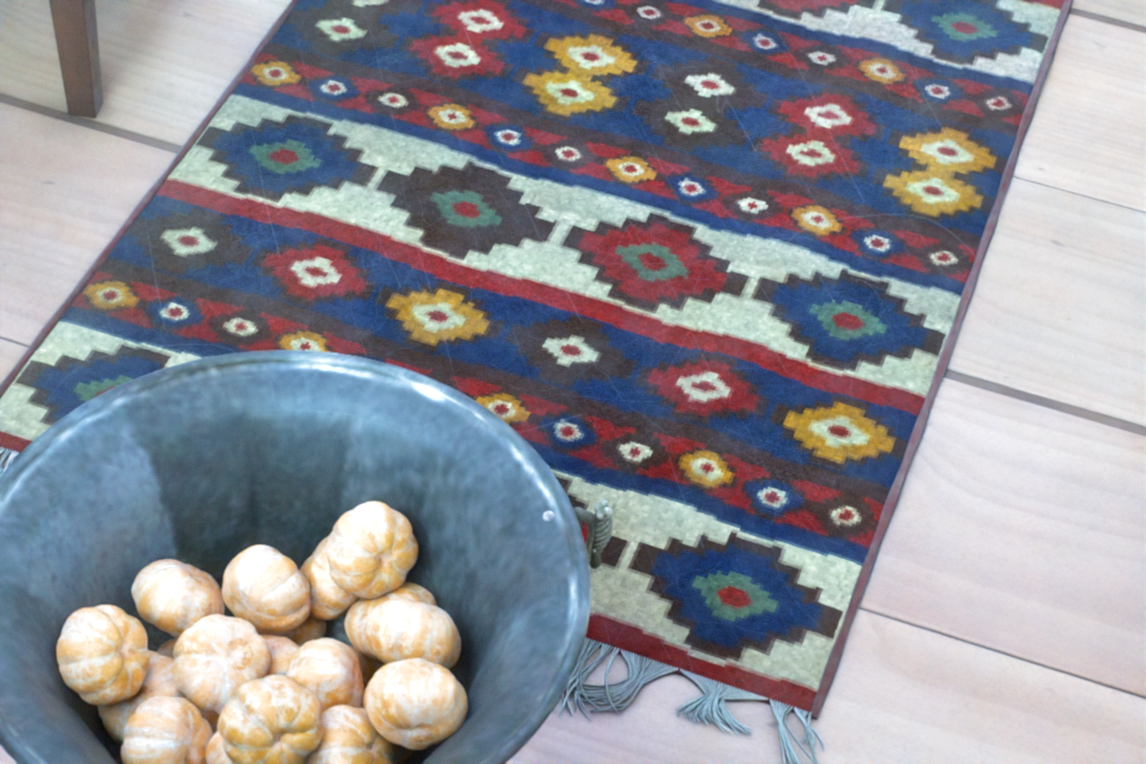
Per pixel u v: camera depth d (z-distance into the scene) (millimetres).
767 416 1950
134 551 1479
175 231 2070
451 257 2068
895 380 1992
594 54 2278
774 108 2236
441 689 1349
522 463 1458
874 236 2117
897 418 1960
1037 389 2001
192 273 2035
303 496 1516
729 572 1836
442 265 2060
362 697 1424
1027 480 1927
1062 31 2353
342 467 1507
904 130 2224
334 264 2053
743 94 2248
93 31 2124
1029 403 1989
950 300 2065
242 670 1402
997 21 2350
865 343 2020
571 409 1946
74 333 1978
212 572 1531
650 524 1865
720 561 1843
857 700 1762
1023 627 1820
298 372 1504
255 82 2220
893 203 2150
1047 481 1927
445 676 1354
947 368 2014
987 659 1796
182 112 2192
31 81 2211
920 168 2187
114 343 1972
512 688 1351
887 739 1739
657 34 2306
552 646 1364
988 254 2116
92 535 1451
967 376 2010
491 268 2061
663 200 2135
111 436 1464
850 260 2093
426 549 1498
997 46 2319
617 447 1919
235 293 2021
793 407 1959
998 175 2188
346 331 1997
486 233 2092
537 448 1915
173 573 1458
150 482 1478
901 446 1938
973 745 1739
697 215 2124
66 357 1958
